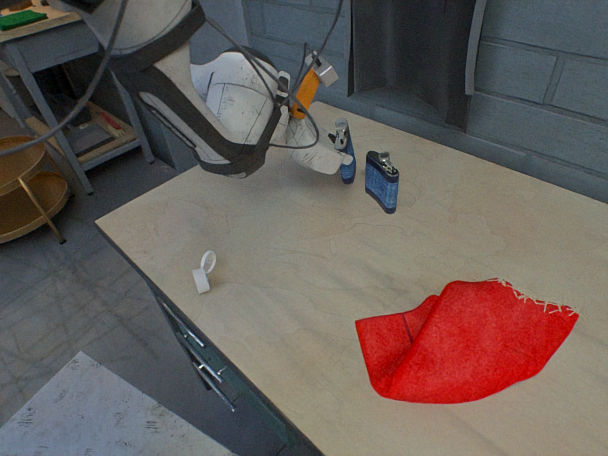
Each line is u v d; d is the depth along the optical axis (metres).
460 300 0.566
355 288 0.656
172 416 0.527
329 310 0.628
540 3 0.669
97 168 2.485
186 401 1.331
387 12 0.822
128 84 0.394
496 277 0.651
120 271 1.805
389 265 0.688
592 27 0.636
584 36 0.650
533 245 0.696
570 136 0.747
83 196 2.269
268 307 0.641
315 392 0.531
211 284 0.686
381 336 0.578
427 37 0.794
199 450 0.493
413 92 0.882
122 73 0.381
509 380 0.499
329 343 0.585
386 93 1.001
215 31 1.632
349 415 0.506
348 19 0.899
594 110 0.696
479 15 0.694
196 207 0.849
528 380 0.520
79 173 2.166
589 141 0.728
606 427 0.470
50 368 1.460
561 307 0.567
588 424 0.474
